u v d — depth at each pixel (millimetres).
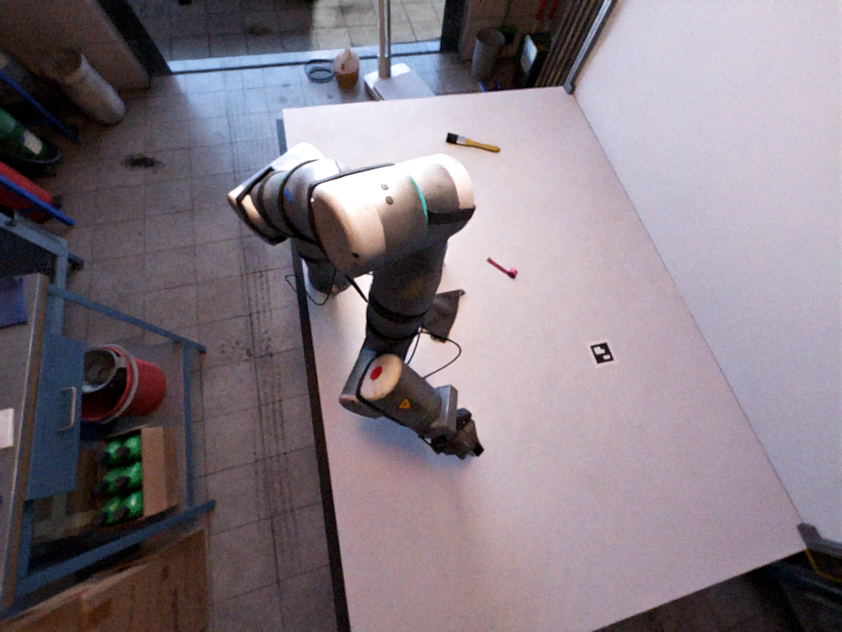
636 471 848
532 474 823
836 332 710
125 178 1995
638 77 1044
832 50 637
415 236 316
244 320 1757
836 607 1268
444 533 762
